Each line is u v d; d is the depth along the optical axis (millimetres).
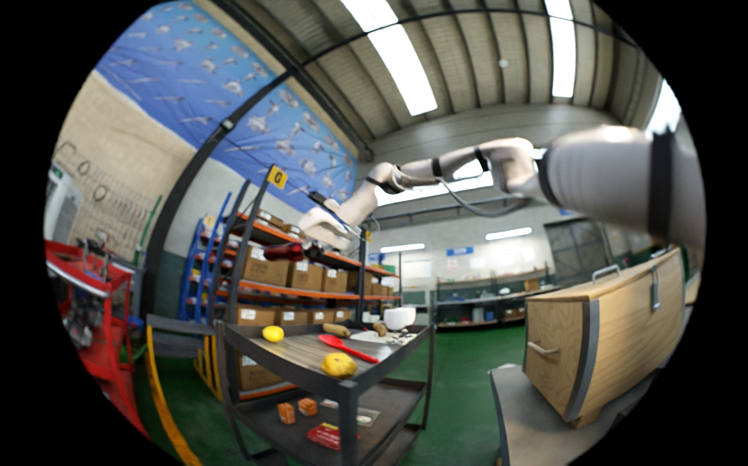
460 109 7143
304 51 4198
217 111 2482
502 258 4198
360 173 8038
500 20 2215
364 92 6426
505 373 411
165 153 1636
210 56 1730
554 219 3810
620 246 2228
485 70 4899
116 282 195
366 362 373
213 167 2588
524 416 133
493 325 3500
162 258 1572
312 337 595
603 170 59
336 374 231
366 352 463
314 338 584
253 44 2821
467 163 329
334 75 5478
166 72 956
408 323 695
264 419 238
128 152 935
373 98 6742
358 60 4819
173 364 527
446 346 2420
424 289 4804
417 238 5577
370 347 522
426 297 4273
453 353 2009
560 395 103
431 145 7004
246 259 1000
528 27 1903
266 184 1195
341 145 7296
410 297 4866
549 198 143
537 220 4079
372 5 2563
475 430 379
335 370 236
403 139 7897
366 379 232
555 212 3854
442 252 5049
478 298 3946
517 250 4079
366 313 2250
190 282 1935
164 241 1494
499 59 4134
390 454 252
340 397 160
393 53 4677
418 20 3145
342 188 6782
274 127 4038
